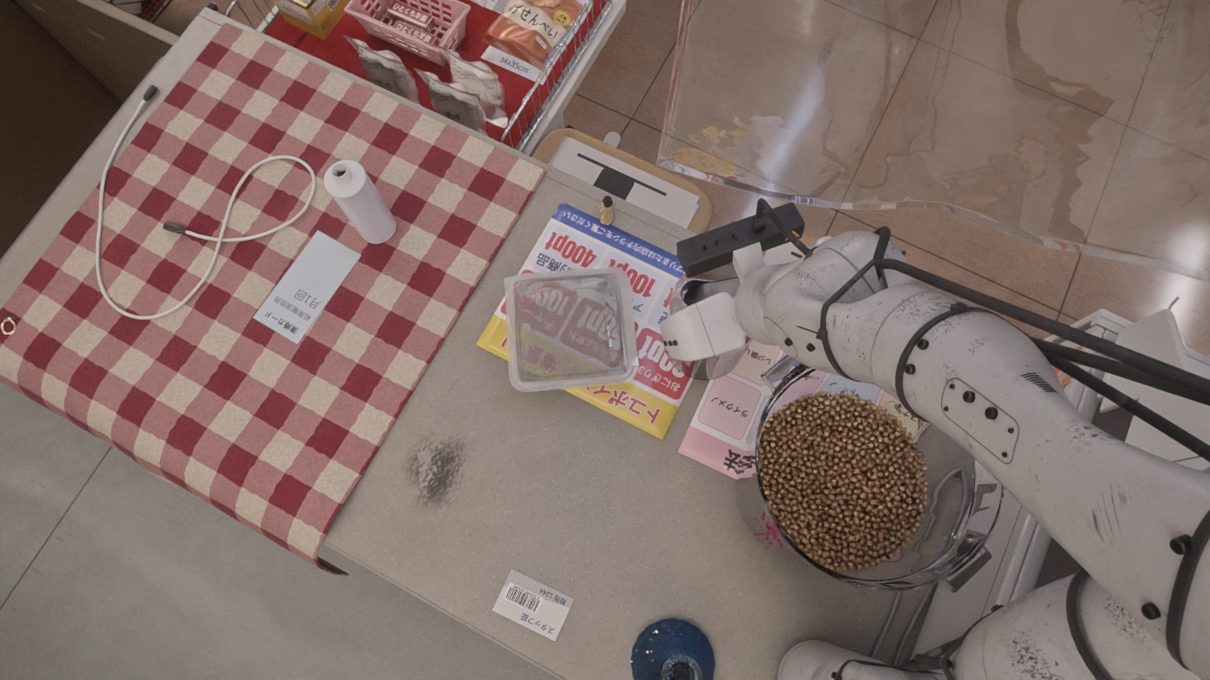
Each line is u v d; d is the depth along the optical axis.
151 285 1.040
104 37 1.399
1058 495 0.316
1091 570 0.311
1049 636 0.392
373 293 1.033
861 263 0.509
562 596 0.921
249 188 1.081
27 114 1.612
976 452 0.375
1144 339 0.766
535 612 0.916
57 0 1.337
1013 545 0.783
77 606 1.685
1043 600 0.408
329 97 1.123
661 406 0.986
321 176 1.083
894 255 0.510
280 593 1.689
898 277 0.508
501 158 1.090
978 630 0.454
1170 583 0.267
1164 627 0.276
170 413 0.978
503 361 1.007
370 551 0.939
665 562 0.932
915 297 0.440
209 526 1.733
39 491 1.759
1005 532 0.813
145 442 0.979
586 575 0.928
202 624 1.672
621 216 1.065
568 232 1.057
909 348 0.416
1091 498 0.298
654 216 1.065
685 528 0.943
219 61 1.144
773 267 0.657
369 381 0.997
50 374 1.000
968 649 0.454
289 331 1.018
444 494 0.957
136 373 0.998
